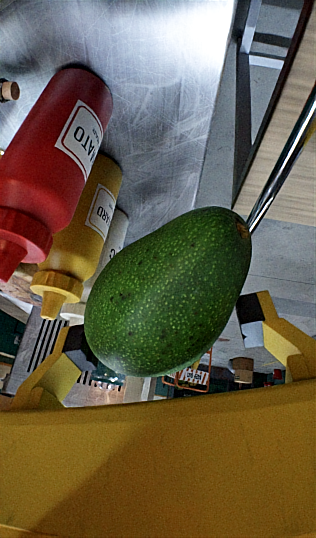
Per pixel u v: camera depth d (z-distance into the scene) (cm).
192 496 6.3
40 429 8.9
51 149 17.0
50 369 11.9
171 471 6.9
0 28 18.3
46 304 23.9
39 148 16.7
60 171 17.1
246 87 73.3
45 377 11.8
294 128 28.3
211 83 20.4
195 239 9.2
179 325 9.5
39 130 17.3
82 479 7.3
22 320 140.5
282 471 6.1
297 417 6.9
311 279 240.6
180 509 6.1
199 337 9.9
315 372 8.3
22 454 8.3
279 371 734.3
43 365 12.1
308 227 176.9
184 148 26.7
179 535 5.7
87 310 11.6
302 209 53.6
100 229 26.6
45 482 7.5
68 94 19.1
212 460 6.8
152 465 7.1
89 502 6.8
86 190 26.6
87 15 17.1
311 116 25.8
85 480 7.3
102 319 10.6
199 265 9.1
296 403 7.2
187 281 9.3
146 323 9.6
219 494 6.2
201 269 9.2
